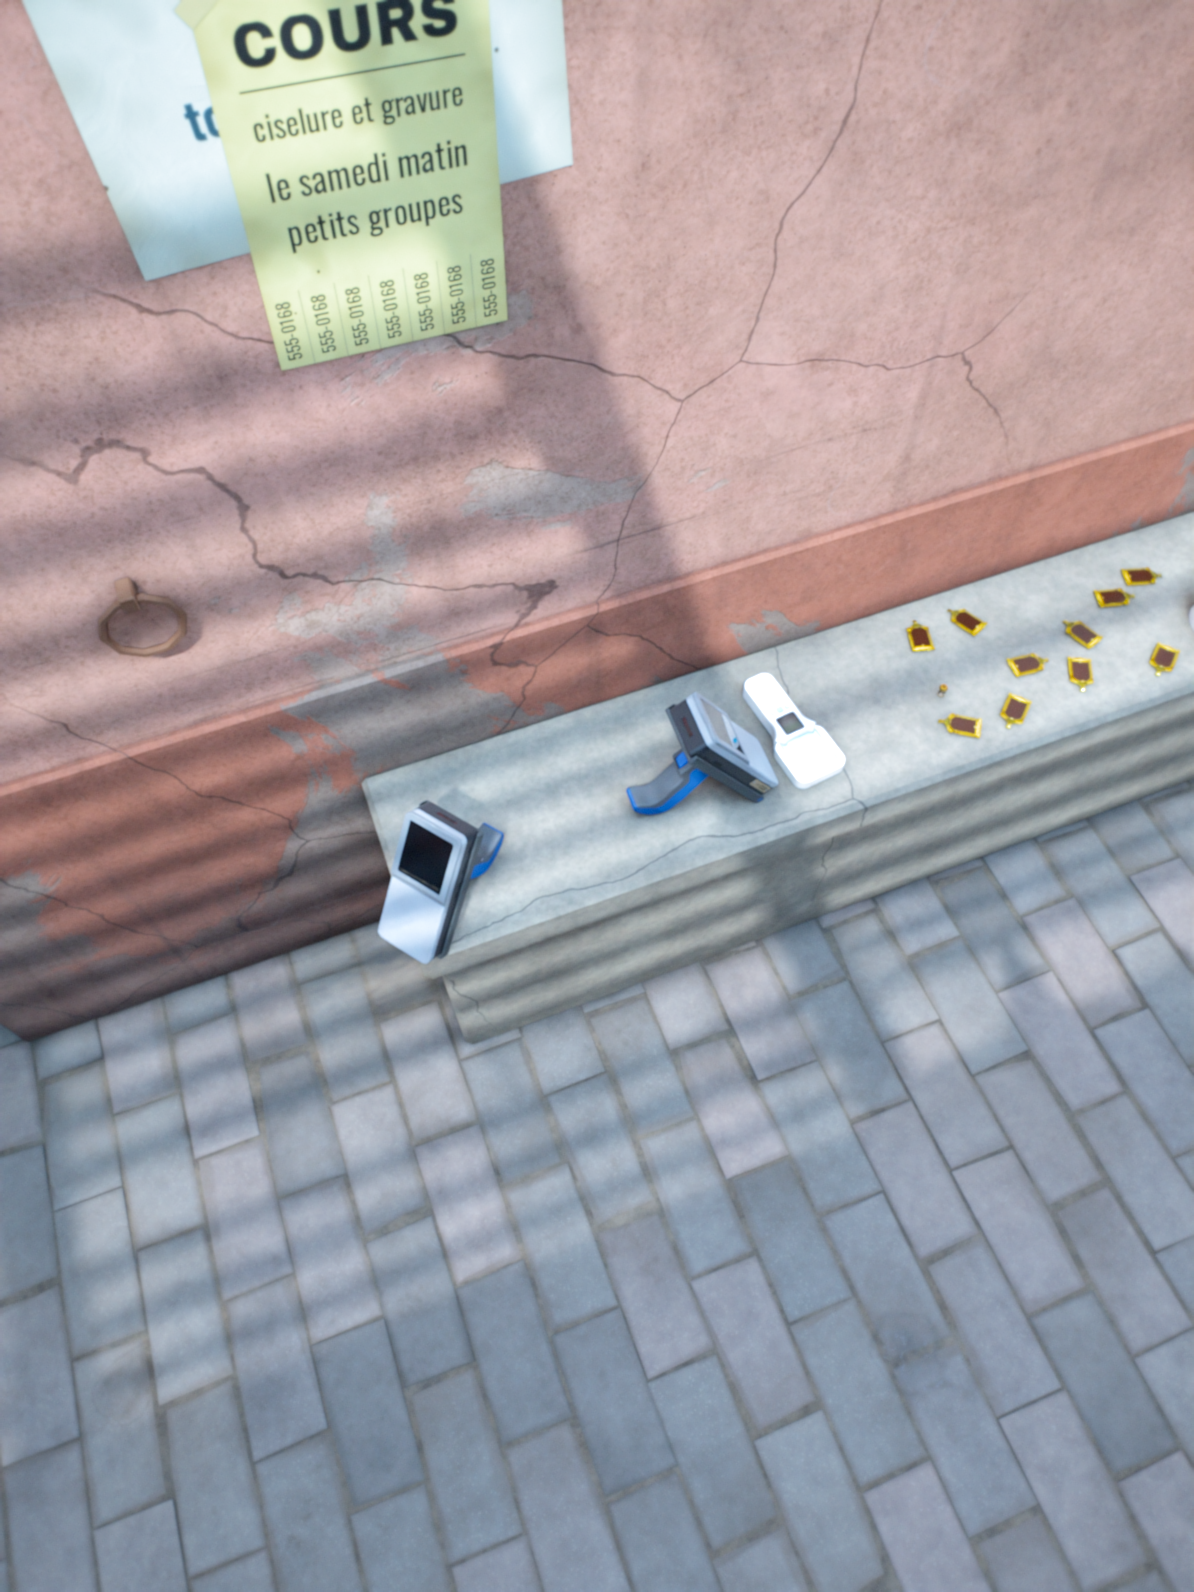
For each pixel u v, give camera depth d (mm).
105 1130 1710
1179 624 1624
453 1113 1714
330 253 927
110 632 1172
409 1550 1429
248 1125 1709
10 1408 1520
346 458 1101
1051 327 1313
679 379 1173
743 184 1015
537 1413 1505
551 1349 1547
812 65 947
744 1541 1430
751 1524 1438
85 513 1045
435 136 881
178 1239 1628
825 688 1578
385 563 1234
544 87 881
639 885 1433
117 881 1514
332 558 1200
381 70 828
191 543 1117
